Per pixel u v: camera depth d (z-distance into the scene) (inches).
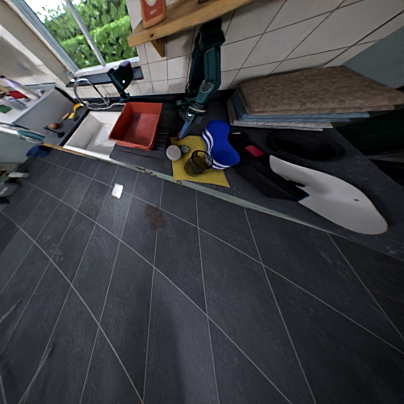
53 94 44.47
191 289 34.00
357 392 26.94
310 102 15.36
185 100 23.13
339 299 30.15
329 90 15.67
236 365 29.14
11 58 39.78
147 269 37.99
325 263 32.16
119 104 38.57
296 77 18.04
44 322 40.68
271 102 16.74
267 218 36.97
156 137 26.25
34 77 45.74
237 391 28.35
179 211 42.93
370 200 14.28
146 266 38.36
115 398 31.67
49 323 40.17
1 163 75.50
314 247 33.35
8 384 38.20
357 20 15.74
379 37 16.66
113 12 383.70
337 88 15.60
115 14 405.01
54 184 69.62
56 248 49.80
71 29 467.44
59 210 58.77
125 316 35.45
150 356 32.01
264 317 30.39
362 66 19.11
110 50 110.71
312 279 31.44
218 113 24.98
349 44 17.28
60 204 60.50
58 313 40.41
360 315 29.31
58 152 87.05
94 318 37.27
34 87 53.53
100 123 52.92
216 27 12.97
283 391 27.64
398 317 29.01
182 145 22.53
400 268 31.16
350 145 16.93
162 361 31.34
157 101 22.15
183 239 38.84
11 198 73.89
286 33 16.91
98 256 43.59
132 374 31.95
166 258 37.86
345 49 17.65
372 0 14.73
